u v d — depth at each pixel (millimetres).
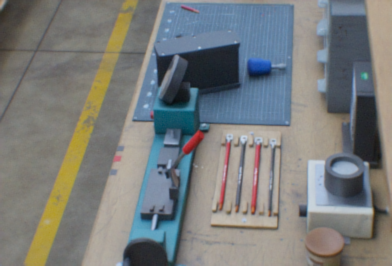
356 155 1768
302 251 1588
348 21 1845
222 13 2358
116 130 3671
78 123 3723
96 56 4189
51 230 3164
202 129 1906
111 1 4665
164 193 1660
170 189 1635
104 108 3813
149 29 4394
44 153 3555
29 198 3320
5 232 3165
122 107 3814
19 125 3728
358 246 1594
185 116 1822
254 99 2003
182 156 1618
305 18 2324
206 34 2030
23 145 3606
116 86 3959
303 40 2227
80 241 3110
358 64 1800
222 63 2008
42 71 4090
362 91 1716
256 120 1933
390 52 1117
